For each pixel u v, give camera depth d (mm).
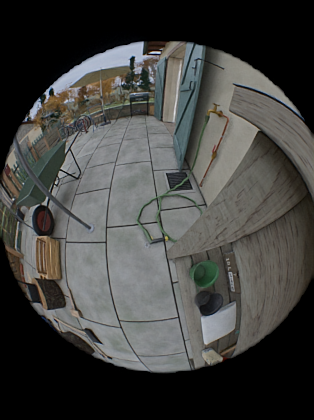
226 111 414
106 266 654
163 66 742
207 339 190
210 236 142
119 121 2388
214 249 536
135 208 927
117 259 695
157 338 338
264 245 58
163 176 1146
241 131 385
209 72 249
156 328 409
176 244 378
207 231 151
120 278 622
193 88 393
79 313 316
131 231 820
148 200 977
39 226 473
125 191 1013
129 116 2734
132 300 540
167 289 611
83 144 1628
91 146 1531
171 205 968
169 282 641
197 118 788
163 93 1624
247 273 73
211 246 140
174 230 851
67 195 941
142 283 623
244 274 77
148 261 713
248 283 66
